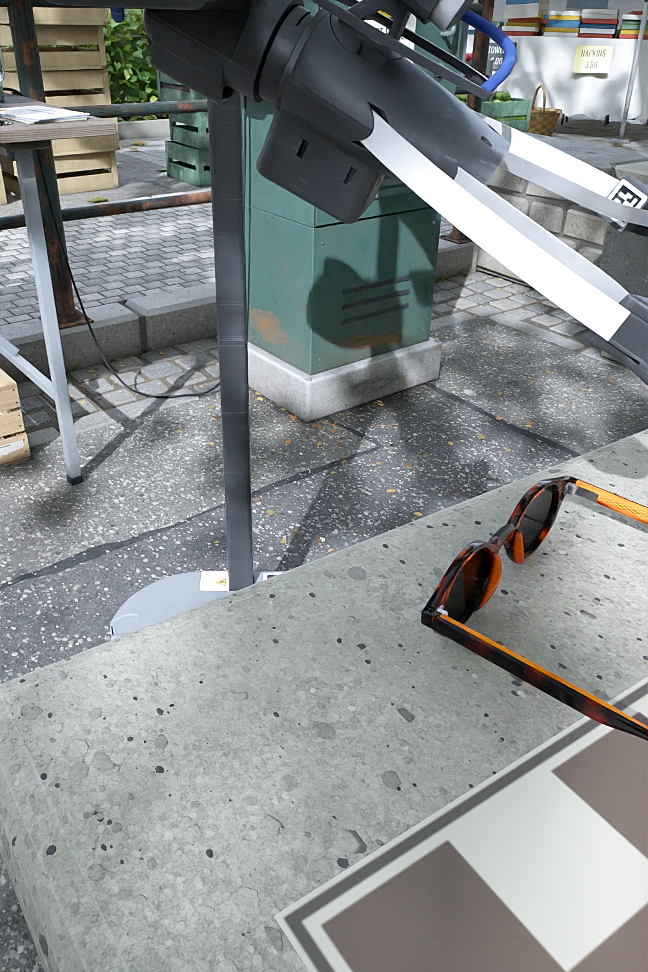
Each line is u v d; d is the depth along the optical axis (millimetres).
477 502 438
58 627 1421
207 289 2661
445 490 1850
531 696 316
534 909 242
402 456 1980
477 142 332
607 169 2768
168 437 2031
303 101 334
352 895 244
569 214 2942
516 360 2525
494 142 342
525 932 236
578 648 340
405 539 405
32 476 1853
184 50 345
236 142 924
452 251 3210
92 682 316
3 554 1597
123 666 324
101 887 245
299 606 359
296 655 332
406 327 2238
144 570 1566
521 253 298
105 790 274
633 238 2321
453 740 297
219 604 360
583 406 2252
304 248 1936
